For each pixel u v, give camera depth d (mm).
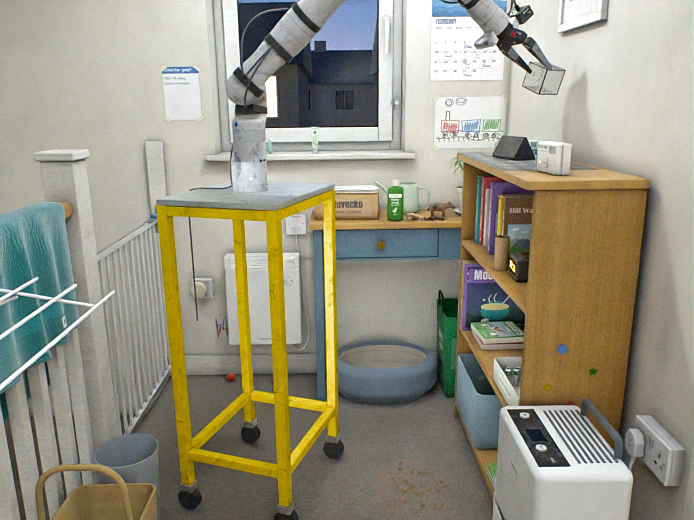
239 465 1740
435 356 2776
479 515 1813
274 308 1571
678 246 1276
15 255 1340
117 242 2060
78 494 1612
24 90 2462
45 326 1488
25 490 1459
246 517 1816
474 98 2500
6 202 2576
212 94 2499
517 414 1436
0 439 1317
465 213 2168
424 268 2683
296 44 1579
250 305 2602
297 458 1760
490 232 1951
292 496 1911
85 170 1716
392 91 2626
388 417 2386
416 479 1990
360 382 2449
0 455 1319
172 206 1600
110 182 2562
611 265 1411
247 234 2630
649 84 1384
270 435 2266
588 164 1726
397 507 1853
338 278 2688
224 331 2742
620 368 1478
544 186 1353
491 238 1956
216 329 2738
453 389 2530
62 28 2405
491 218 1939
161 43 2425
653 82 1366
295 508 1854
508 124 2519
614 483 1208
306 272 2678
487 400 1969
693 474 1207
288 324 2627
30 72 2445
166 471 2050
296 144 2693
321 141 2675
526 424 1391
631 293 1429
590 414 1508
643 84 1411
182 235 2626
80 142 2518
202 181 2568
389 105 2640
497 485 1511
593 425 1403
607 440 1528
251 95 1625
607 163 1605
